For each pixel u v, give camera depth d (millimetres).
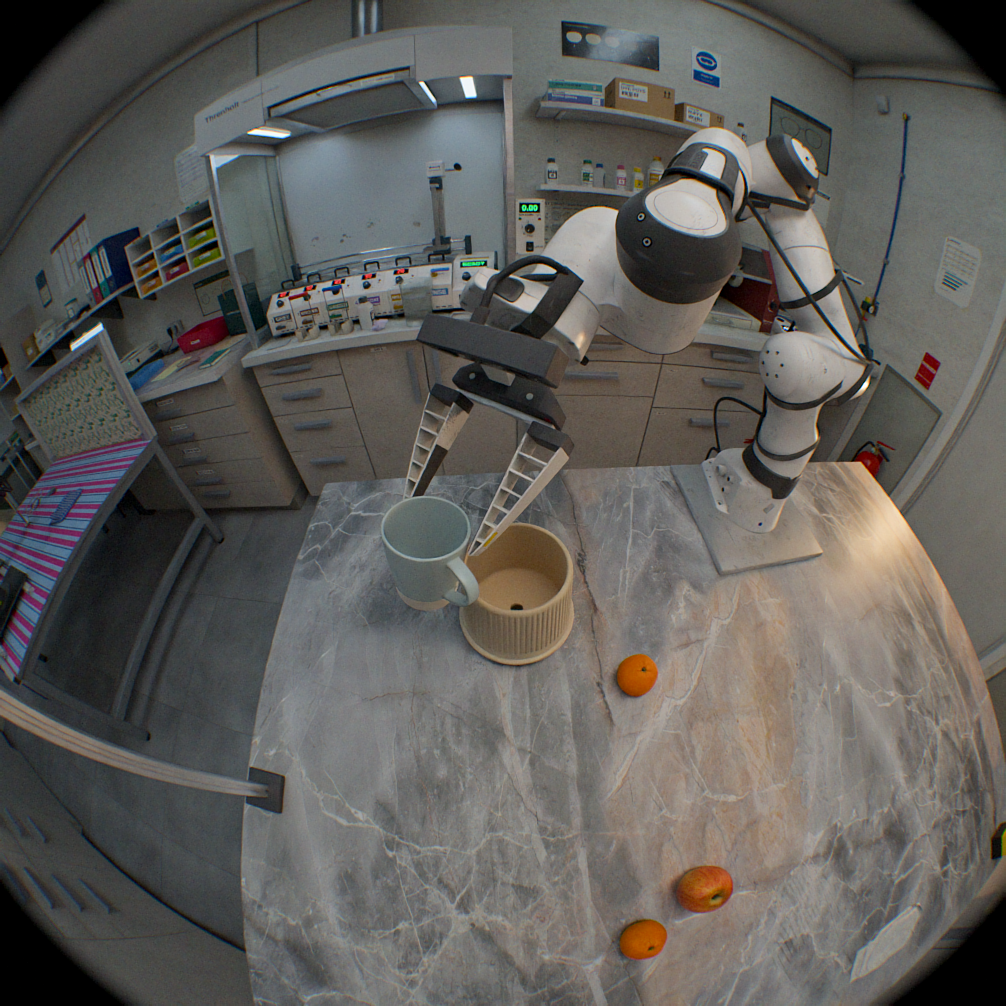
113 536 1588
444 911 233
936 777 183
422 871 274
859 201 839
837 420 1456
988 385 496
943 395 743
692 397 1341
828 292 346
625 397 1349
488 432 1460
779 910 159
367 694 447
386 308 1156
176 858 472
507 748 399
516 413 316
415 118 904
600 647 498
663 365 1242
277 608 1346
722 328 1162
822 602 504
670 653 481
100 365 811
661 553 612
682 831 294
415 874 270
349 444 1470
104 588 1291
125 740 751
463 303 315
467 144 1017
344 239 1275
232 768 833
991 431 519
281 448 1574
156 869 385
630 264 226
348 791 344
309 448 1472
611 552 618
